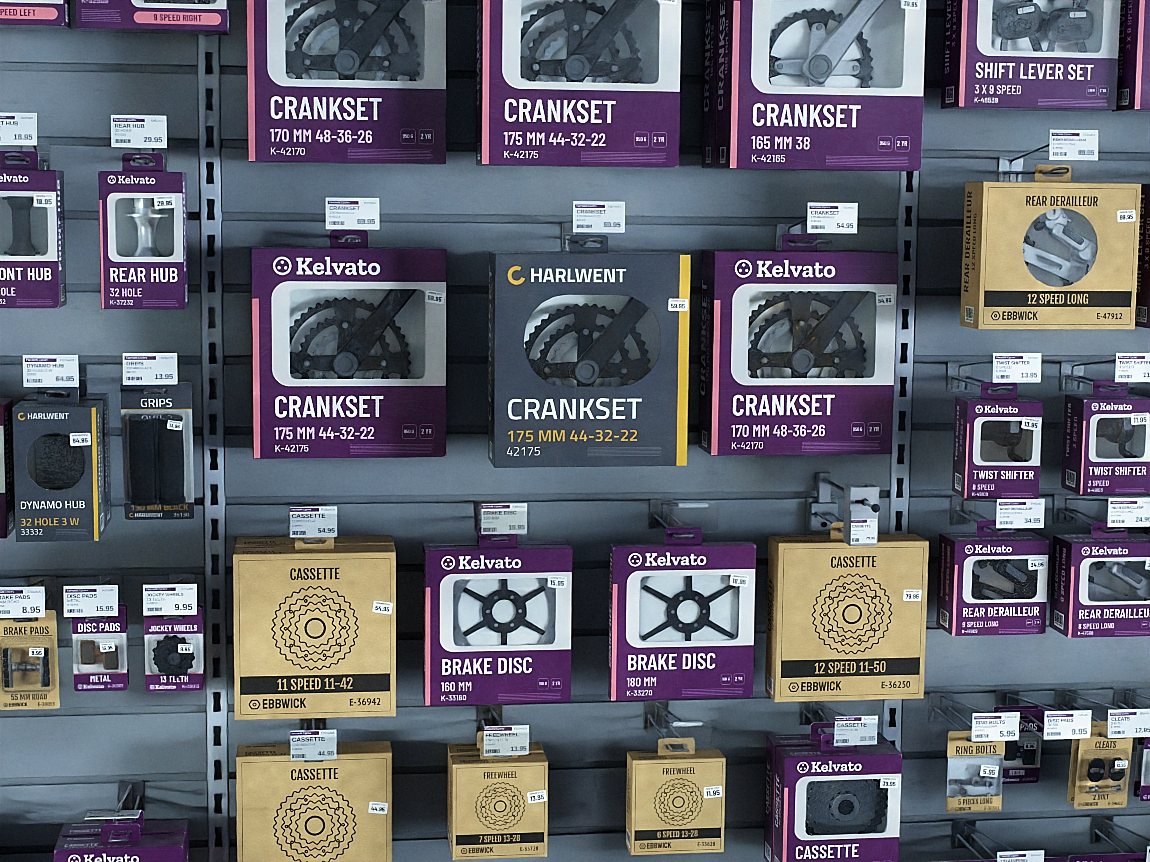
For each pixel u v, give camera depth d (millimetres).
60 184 2491
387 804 2706
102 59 2635
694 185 2768
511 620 2634
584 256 2558
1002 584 2774
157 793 2771
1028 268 2688
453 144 2726
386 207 2712
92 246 2664
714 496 2841
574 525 2805
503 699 2640
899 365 2842
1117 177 2852
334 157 2573
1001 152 2836
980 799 2764
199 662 2592
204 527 2734
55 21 2426
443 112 2585
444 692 2628
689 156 2762
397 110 2576
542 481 2791
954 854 2950
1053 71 2635
